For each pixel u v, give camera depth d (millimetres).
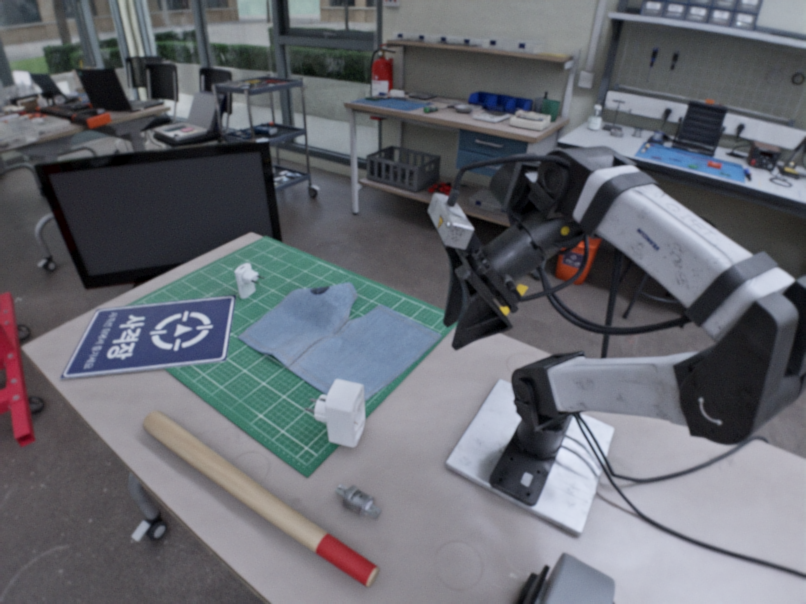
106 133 2660
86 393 695
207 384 721
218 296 928
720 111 1785
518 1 2273
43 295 2128
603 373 448
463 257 485
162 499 553
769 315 266
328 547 490
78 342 797
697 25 1702
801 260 2074
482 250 510
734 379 298
